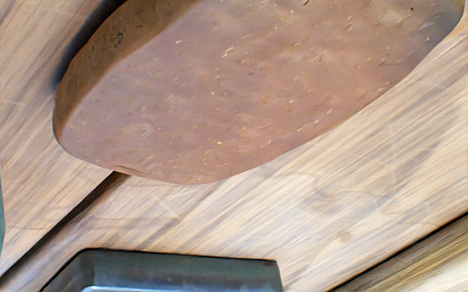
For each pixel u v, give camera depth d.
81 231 0.231
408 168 0.225
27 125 0.179
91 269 0.238
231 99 0.153
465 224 0.257
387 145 0.211
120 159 0.169
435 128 0.206
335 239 0.263
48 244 0.241
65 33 0.153
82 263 0.239
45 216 0.220
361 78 0.151
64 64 0.162
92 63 0.145
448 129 0.208
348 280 0.302
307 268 0.283
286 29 0.136
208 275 0.255
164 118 0.156
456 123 0.206
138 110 0.153
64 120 0.155
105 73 0.142
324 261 0.280
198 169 0.176
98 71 0.143
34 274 0.254
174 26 0.132
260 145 0.169
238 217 0.237
